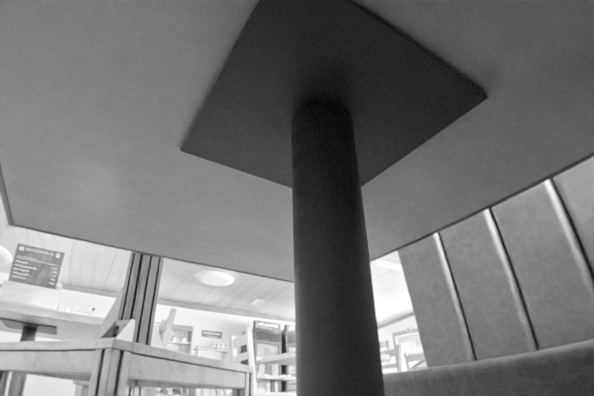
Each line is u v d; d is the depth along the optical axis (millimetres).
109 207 640
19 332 2010
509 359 556
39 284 1590
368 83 376
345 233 325
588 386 433
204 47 348
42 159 511
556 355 489
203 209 643
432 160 505
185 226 706
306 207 348
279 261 871
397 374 755
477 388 584
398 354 3061
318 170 359
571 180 816
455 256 1092
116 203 627
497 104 403
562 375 470
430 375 678
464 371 617
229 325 8161
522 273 908
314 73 366
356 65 356
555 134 442
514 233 937
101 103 414
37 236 5220
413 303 1212
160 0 302
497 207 986
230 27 328
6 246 5448
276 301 7951
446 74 360
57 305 1620
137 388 974
